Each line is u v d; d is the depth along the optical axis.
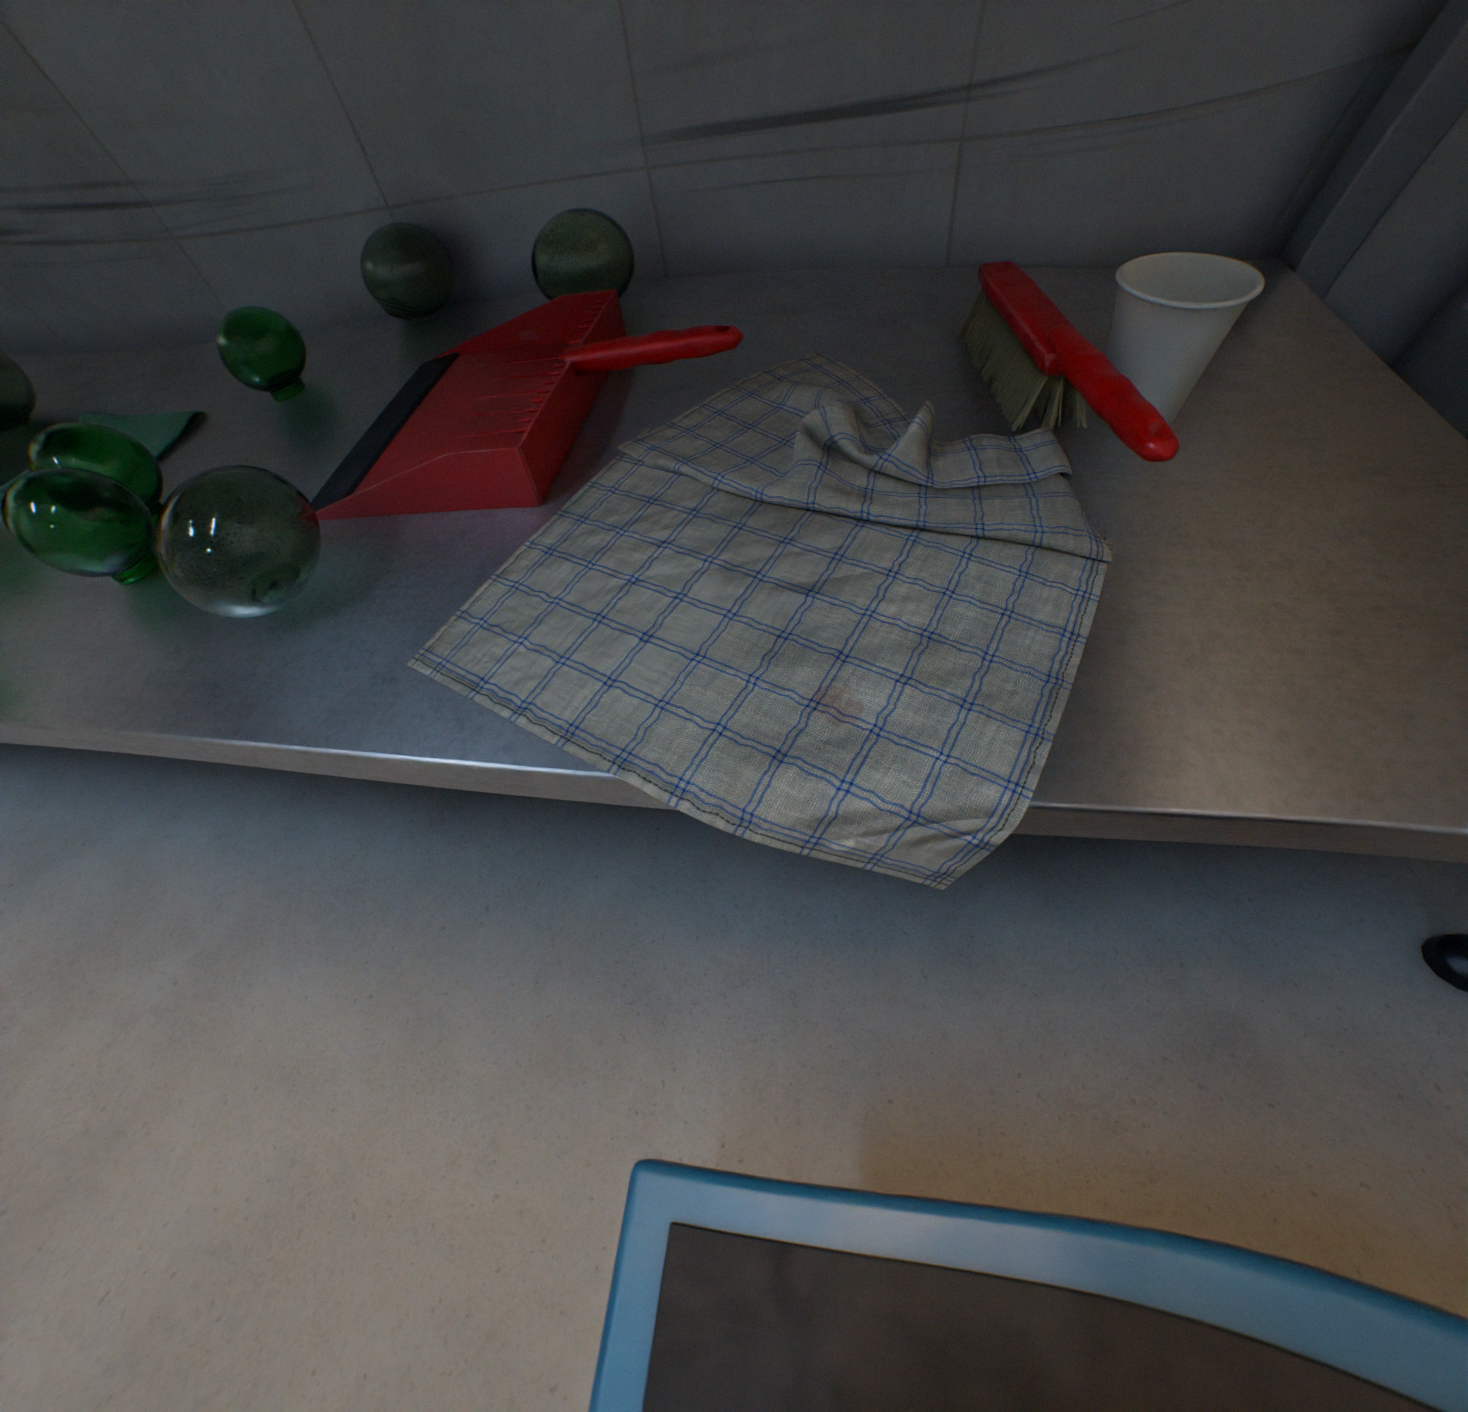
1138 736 0.292
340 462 0.525
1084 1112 0.372
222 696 0.383
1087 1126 0.367
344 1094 0.428
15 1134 0.439
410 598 0.408
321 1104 0.425
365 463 0.503
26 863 0.576
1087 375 0.347
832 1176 0.372
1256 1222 0.332
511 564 0.410
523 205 0.638
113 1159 0.420
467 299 0.732
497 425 0.509
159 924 0.521
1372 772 0.266
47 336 0.841
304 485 0.513
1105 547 0.351
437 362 0.600
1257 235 0.565
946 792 0.288
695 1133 0.395
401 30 0.536
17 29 0.599
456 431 0.514
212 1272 0.377
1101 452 0.411
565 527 0.424
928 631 0.340
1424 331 0.608
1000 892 0.458
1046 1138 0.367
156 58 0.587
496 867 0.517
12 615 0.470
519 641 0.371
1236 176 0.535
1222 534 0.358
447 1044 0.442
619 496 0.435
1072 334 0.375
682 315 0.593
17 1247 0.401
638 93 0.547
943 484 0.399
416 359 0.624
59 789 0.626
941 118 0.531
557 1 0.507
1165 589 0.339
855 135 0.551
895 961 0.442
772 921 0.469
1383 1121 0.350
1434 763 0.265
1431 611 0.310
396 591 0.414
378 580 0.423
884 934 0.453
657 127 0.567
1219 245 0.574
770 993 0.440
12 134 0.662
